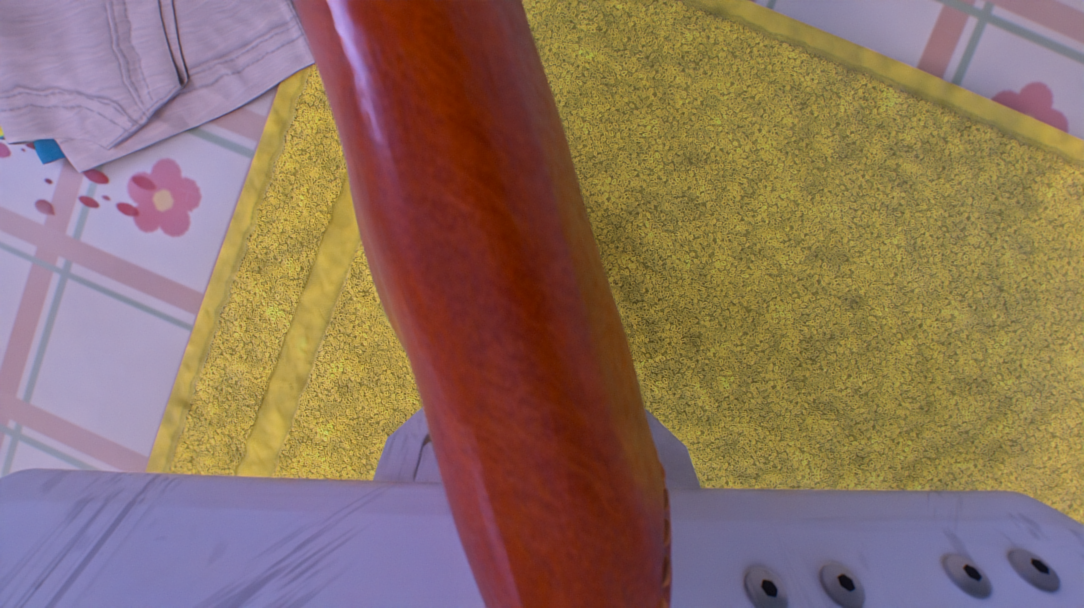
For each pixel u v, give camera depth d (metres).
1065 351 0.186
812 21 0.187
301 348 0.201
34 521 0.060
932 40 0.186
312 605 0.054
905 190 0.186
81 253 0.207
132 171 0.204
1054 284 0.185
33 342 0.211
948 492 0.073
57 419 0.212
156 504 0.063
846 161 0.186
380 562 0.059
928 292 0.188
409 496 0.067
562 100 0.190
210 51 0.190
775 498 0.070
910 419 0.191
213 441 0.205
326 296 0.199
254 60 0.193
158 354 0.208
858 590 0.057
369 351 0.199
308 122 0.195
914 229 0.186
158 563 0.057
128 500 0.064
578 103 0.189
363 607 0.054
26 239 0.208
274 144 0.196
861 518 0.067
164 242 0.205
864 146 0.185
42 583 0.054
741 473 0.195
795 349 0.191
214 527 0.061
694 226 0.190
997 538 0.065
